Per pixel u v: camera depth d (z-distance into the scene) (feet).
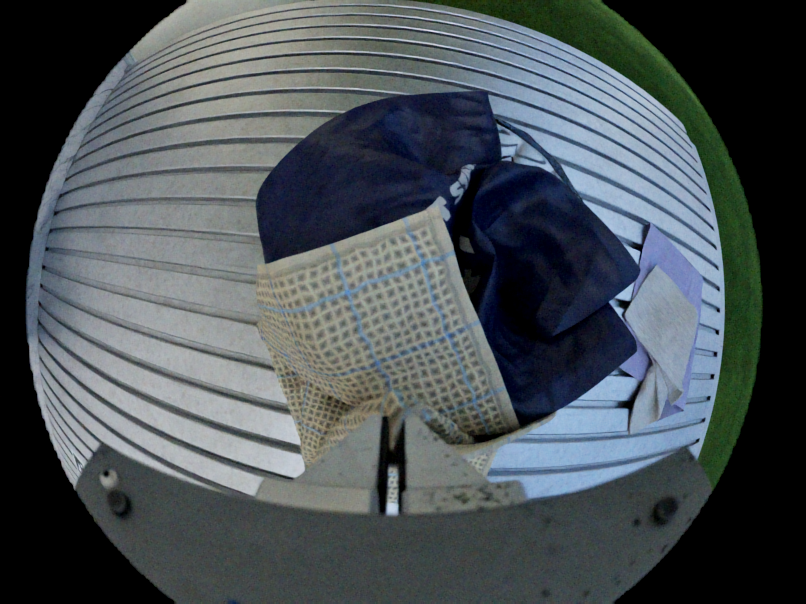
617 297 0.955
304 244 0.614
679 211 1.005
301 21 1.012
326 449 0.616
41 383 0.799
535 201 0.669
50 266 0.877
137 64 1.000
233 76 0.983
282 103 0.967
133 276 0.903
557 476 0.903
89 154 0.966
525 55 1.036
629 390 0.933
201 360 0.894
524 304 0.717
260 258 0.924
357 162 0.569
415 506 0.175
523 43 1.046
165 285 0.906
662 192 1.006
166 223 0.922
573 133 1.000
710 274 0.994
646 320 0.933
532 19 3.877
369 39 1.021
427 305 0.567
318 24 1.010
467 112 0.654
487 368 0.575
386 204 0.563
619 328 0.588
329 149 0.614
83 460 0.809
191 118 0.956
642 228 0.983
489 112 0.645
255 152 0.949
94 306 0.885
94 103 0.802
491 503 0.172
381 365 0.565
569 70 1.037
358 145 0.596
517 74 1.014
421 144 0.726
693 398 0.982
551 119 1.000
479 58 1.014
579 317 0.638
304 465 0.863
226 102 0.964
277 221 0.685
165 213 0.924
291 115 0.998
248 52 0.989
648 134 1.034
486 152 0.698
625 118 1.031
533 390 0.619
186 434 0.872
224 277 0.955
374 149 0.580
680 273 0.945
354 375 0.565
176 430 0.871
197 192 0.933
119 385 0.885
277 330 0.638
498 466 0.901
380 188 0.554
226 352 0.938
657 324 0.907
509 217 0.700
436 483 0.210
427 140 0.719
